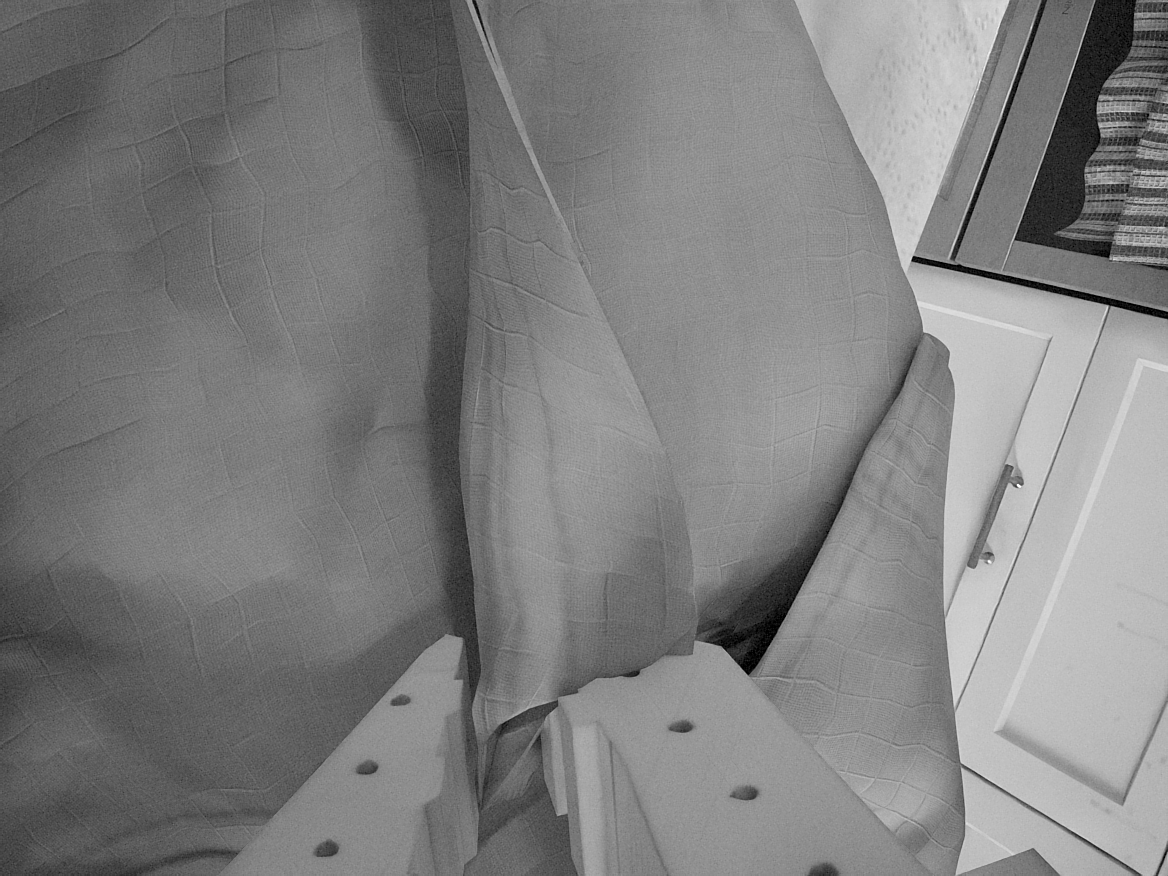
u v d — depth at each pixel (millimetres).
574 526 86
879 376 115
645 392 112
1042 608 1111
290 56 102
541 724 93
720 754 78
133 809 109
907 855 64
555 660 89
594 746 85
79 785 107
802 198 114
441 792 78
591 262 111
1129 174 1090
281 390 110
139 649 104
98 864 110
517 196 73
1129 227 1044
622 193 112
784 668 108
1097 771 1018
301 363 111
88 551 103
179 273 102
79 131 88
